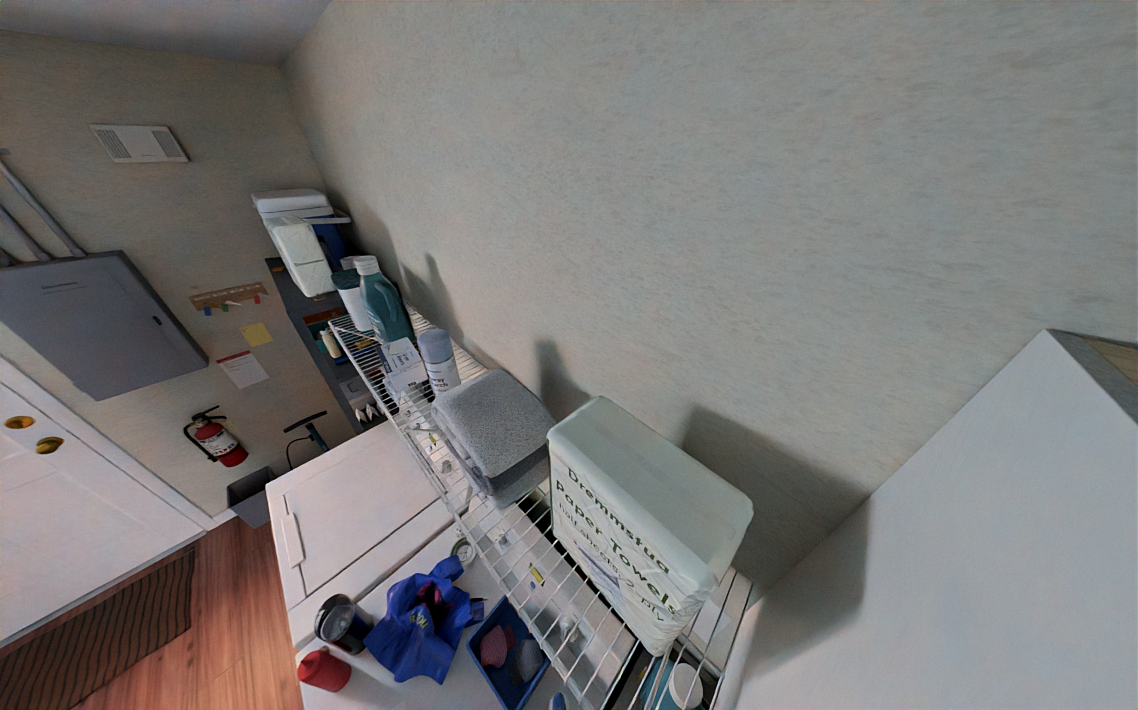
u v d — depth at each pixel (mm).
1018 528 149
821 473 342
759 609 465
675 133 312
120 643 1381
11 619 1364
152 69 1123
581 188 425
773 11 228
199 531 1794
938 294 226
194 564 1663
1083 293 182
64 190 1084
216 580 1609
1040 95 167
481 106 502
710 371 394
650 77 307
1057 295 188
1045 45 160
